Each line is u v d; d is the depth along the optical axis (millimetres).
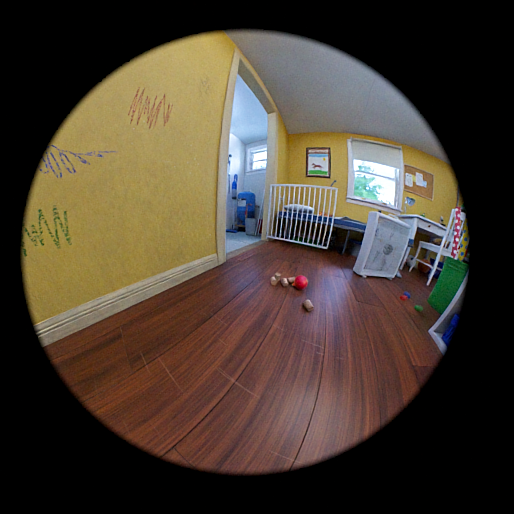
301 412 77
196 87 186
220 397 118
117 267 252
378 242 475
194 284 506
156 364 151
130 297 292
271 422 69
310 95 468
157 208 343
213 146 442
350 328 253
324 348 214
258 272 662
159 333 237
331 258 949
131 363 123
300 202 1731
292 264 790
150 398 73
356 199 1143
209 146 424
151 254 365
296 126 1111
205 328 292
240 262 790
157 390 96
